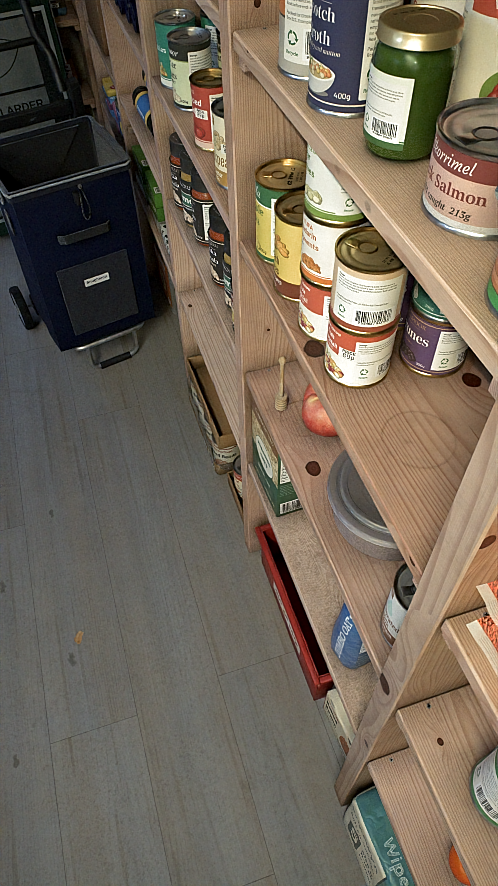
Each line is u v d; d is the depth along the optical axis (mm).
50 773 1283
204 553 1586
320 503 919
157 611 1493
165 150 1355
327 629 1070
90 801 1250
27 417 1883
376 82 466
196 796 1251
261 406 1040
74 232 1627
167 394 1927
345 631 951
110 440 1820
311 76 549
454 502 458
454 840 663
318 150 544
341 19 497
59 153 1744
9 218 1608
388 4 491
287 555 1158
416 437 660
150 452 1790
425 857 866
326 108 553
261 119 768
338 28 502
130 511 1669
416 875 854
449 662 656
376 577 845
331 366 705
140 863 1184
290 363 1100
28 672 1411
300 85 595
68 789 1264
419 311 661
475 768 686
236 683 1385
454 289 403
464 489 438
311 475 951
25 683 1396
